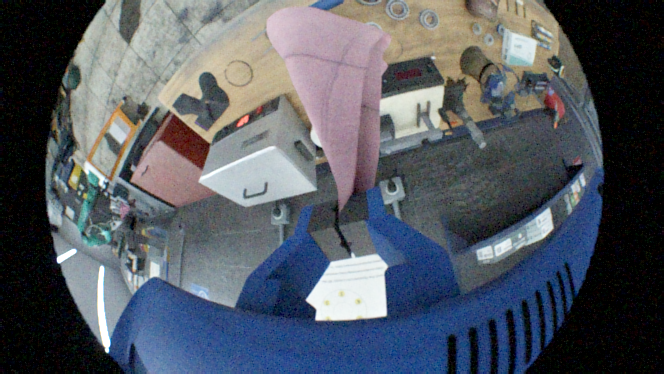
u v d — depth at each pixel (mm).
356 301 521
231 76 418
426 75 382
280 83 469
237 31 305
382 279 529
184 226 1079
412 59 404
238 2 670
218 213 1013
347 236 53
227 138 508
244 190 529
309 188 561
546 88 236
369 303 501
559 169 273
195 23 690
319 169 827
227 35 307
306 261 52
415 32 327
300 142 470
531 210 346
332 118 79
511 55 241
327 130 78
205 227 1011
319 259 56
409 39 349
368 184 69
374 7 280
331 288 577
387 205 652
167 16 509
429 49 365
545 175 337
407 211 610
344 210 56
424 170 652
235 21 279
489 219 448
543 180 340
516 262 310
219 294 726
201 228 1025
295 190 566
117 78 645
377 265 560
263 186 530
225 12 707
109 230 737
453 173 592
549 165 329
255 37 329
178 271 941
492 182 495
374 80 99
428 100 426
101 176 646
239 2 672
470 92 476
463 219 501
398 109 460
